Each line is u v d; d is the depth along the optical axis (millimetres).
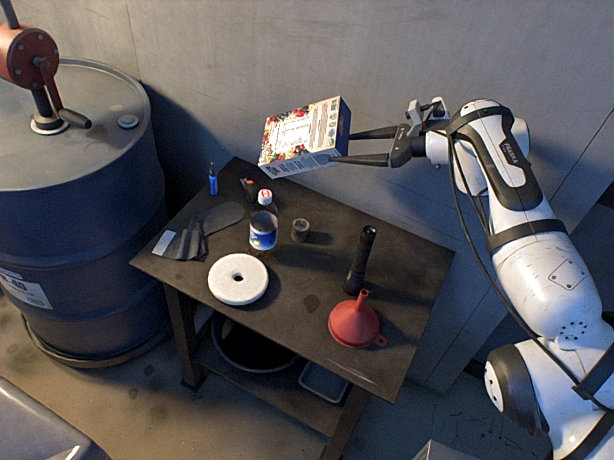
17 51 1103
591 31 877
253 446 1754
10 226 1225
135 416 1789
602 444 589
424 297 1268
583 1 854
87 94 1415
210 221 1373
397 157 974
